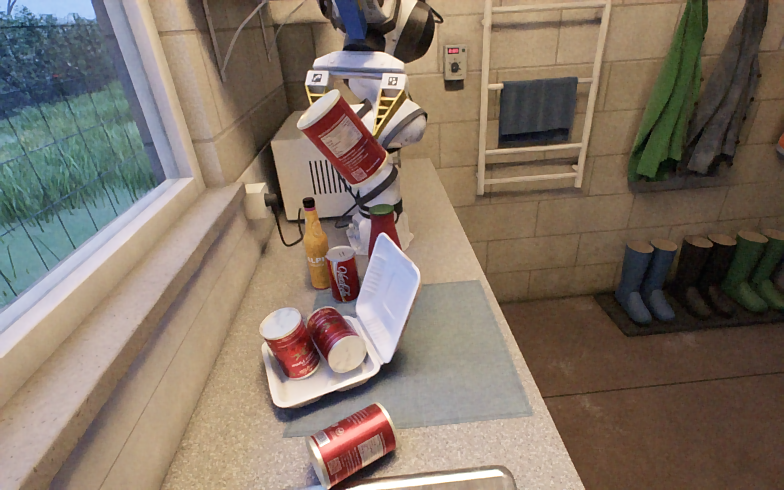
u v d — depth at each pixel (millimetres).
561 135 1899
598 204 2155
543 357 2028
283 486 587
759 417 1679
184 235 755
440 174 1999
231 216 966
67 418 408
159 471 594
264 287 1034
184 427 673
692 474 1491
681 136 1831
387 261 813
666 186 2136
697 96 1748
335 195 1314
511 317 2304
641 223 2235
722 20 1765
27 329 465
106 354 486
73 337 516
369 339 793
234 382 763
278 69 1651
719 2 1729
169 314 657
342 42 1684
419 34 695
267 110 1422
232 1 1144
